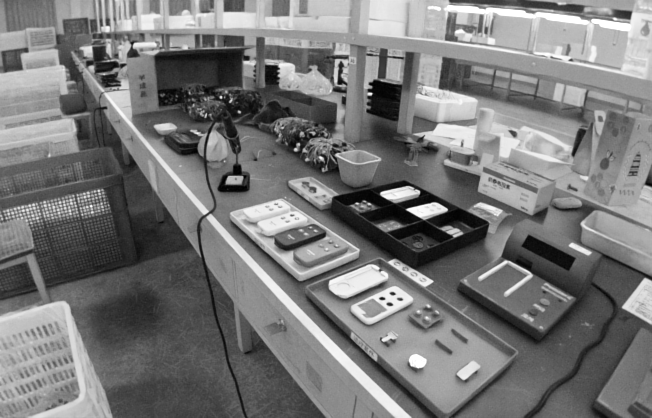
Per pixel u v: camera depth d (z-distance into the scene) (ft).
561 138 16.191
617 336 1.624
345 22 3.822
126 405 3.723
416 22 4.104
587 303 1.860
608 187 3.075
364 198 2.825
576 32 30.972
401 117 4.671
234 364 4.422
